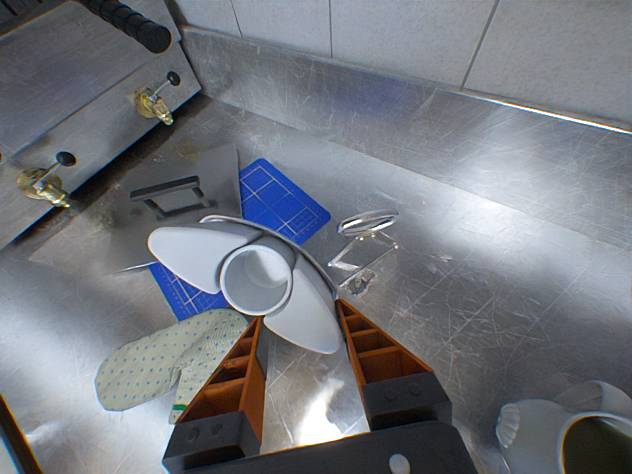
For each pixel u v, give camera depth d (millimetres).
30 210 488
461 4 282
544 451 200
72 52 424
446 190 435
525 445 219
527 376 298
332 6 360
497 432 244
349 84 401
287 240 195
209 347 331
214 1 470
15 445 469
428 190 440
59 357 387
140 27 339
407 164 457
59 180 498
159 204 494
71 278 453
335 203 453
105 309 415
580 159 299
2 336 417
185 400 327
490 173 378
